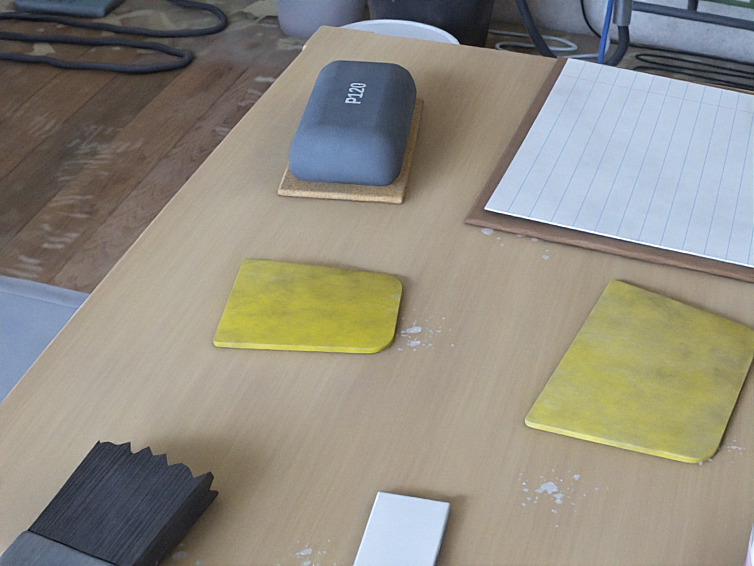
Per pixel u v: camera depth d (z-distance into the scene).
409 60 0.815
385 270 0.607
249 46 2.912
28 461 0.487
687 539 0.456
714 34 2.905
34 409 0.514
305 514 0.467
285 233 0.633
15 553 0.422
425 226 0.641
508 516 0.468
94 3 3.081
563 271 0.608
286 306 0.575
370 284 0.591
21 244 2.176
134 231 2.216
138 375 0.535
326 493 0.477
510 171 0.679
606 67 0.798
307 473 0.486
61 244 2.177
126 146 2.487
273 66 2.817
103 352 0.548
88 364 0.541
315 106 0.682
